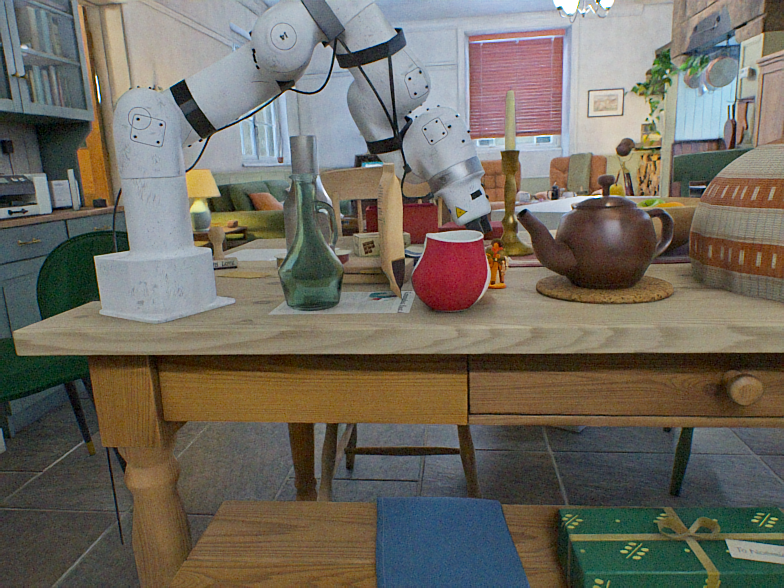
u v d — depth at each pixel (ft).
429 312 2.358
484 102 25.866
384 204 2.525
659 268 3.040
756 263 2.329
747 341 2.015
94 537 5.225
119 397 2.532
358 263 3.081
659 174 22.829
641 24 23.558
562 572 2.340
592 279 2.467
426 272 2.258
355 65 2.511
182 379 2.541
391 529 2.652
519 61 25.261
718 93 19.535
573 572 2.168
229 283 3.176
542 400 2.354
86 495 5.924
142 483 2.639
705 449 6.270
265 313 2.468
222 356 2.492
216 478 6.138
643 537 2.186
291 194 2.920
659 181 22.636
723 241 2.484
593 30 23.821
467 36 25.265
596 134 24.691
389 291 2.782
